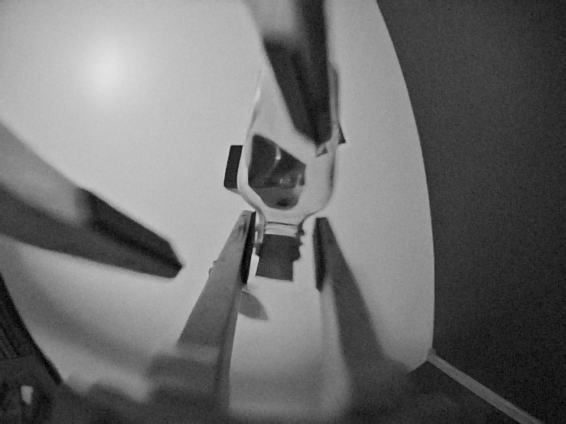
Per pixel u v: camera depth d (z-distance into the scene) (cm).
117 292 32.2
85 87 27.1
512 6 17.2
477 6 22.2
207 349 5.7
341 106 39.7
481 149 33.3
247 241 9.7
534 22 15.5
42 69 23.7
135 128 30.6
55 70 24.7
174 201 33.7
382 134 42.9
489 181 33.6
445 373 50.4
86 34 25.3
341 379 5.2
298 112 6.4
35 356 24.9
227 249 9.0
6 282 25.1
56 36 23.4
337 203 41.5
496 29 21.7
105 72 27.8
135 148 31.0
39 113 24.9
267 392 42.4
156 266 5.8
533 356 27.1
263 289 39.4
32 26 20.9
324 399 6.2
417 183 46.9
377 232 44.9
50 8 21.4
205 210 35.2
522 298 30.3
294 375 43.6
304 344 43.2
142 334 34.0
